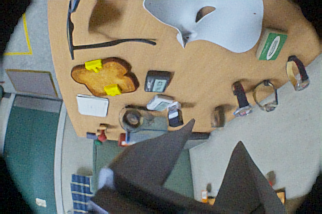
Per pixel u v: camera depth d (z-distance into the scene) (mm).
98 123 529
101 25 196
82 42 217
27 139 1382
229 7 166
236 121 594
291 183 296
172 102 435
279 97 407
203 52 271
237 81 362
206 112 518
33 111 1585
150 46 250
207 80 352
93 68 260
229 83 369
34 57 1085
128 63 282
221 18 196
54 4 135
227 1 155
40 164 1343
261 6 130
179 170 820
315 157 240
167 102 397
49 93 1678
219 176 628
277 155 382
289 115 363
